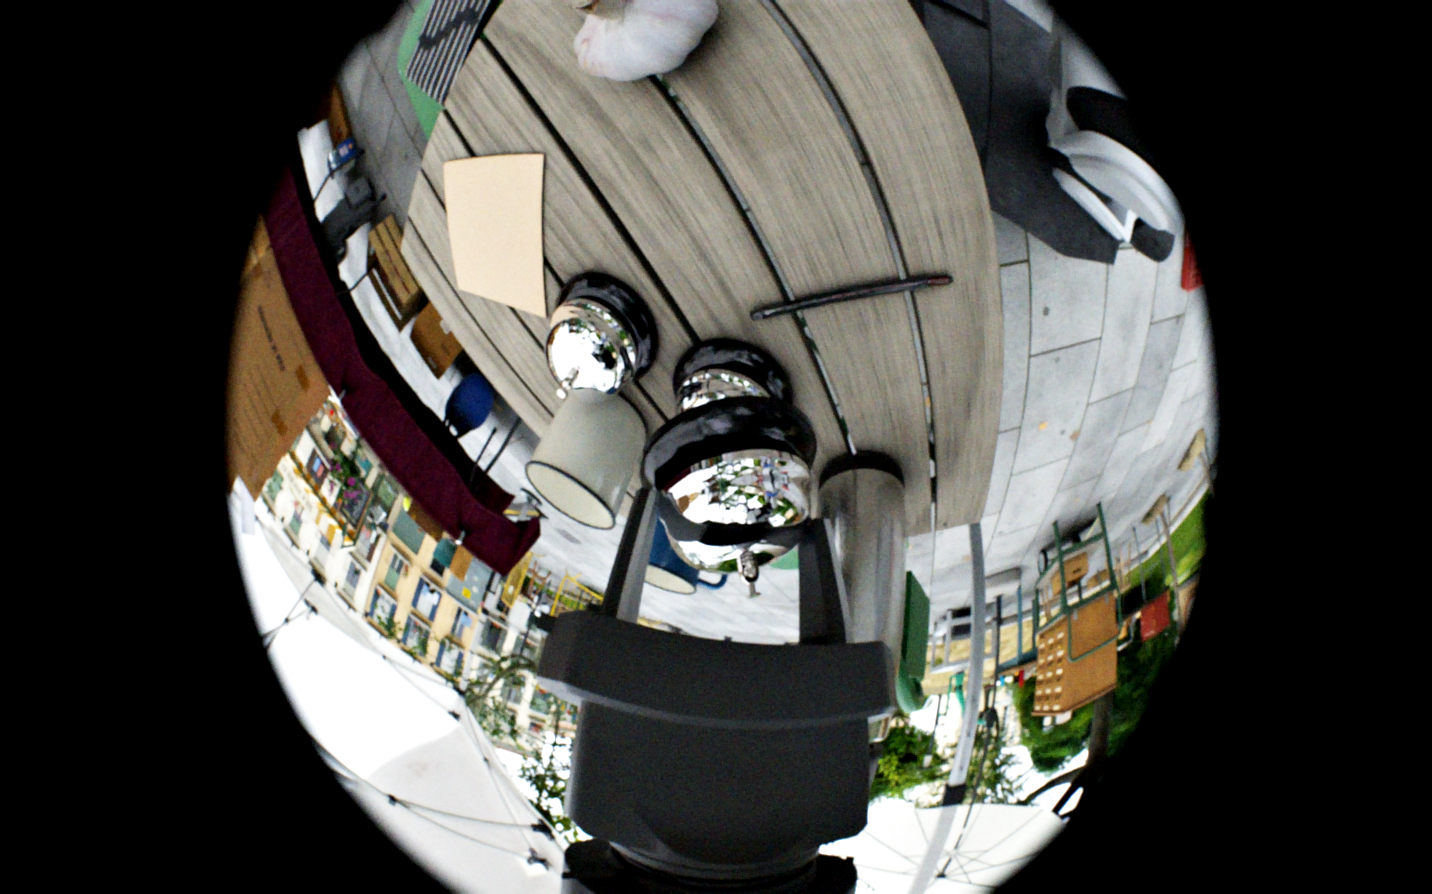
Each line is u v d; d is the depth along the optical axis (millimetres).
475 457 2415
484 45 62
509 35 63
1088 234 226
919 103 78
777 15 307
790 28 327
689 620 4515
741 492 117
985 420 184
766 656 76
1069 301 454
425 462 893
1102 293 349
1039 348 605
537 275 196
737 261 167
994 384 163
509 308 228
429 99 146
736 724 61
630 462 261
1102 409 558
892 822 1043
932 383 182
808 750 57
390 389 762
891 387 195
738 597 2822
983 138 255
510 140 123
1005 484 1021
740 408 124
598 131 123
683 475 125
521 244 179
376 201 584
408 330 1366
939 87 66
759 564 138
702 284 182
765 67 89
